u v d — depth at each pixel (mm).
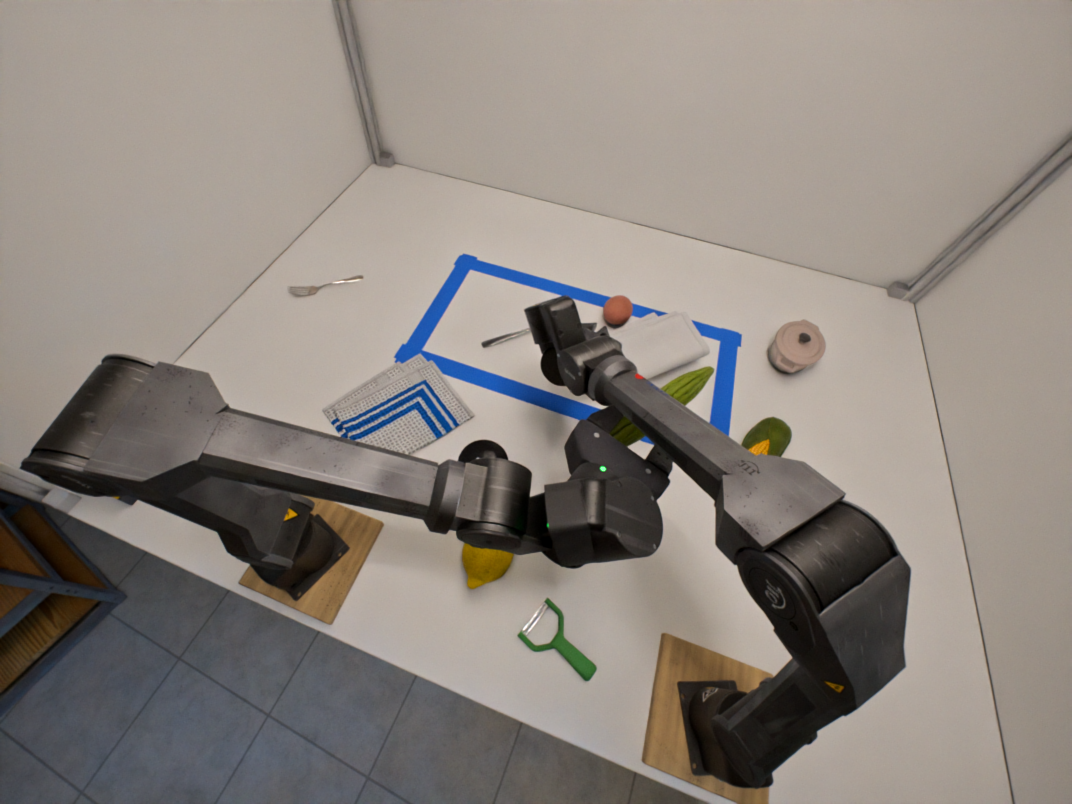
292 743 1082
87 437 262
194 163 746
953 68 694
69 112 566
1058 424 614
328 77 969
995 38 652
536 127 1006
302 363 837
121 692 1121
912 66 709
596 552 321
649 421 388
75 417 266
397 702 1138
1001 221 811
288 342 863
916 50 693
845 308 980
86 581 1203
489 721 1124
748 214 998
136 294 721
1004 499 656
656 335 833
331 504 676
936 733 559
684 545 679
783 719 356
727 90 825
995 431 705
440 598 625
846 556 271
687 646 590
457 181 1183
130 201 669
